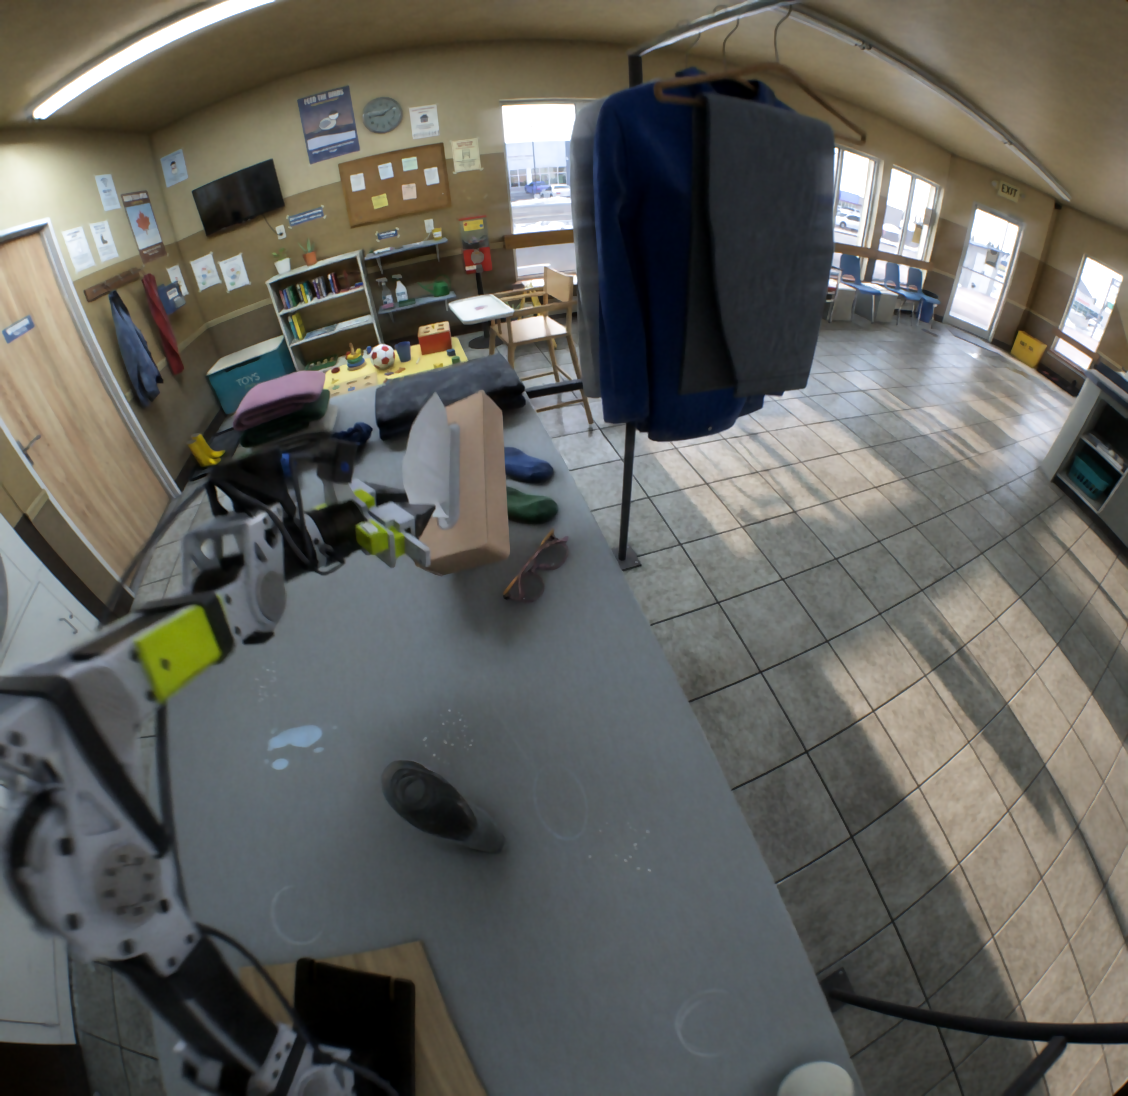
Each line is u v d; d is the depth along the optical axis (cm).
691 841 37.4
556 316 394.1
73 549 133.7
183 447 248.6
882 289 404.9
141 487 203.8
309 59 157.2
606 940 31.0
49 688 9.8
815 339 68.2
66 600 123.8
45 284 106.9
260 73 149.2
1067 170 135.5
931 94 155.0
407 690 51.6
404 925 32.0
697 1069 20.0
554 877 35.9
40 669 12.5
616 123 46.9
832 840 95.4
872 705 123.3
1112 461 145.4
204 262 250.3
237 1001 12.0
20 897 5.5
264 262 273.6
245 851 35.6
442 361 212.1
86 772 10.5
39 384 115.1
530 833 39.3
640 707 48.8
